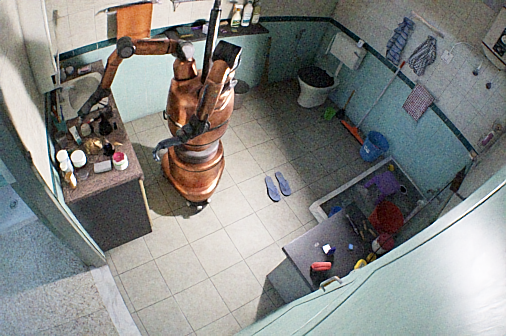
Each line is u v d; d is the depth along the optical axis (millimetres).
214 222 2126
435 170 2492
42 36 906
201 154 1768
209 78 950
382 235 1627
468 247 281
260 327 1196
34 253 1552
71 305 1443
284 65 3214
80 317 1417
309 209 2376
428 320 211
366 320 360
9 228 937
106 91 1312
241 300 1807
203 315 1682
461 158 2177
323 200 2354
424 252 448
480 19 1483
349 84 3106
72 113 1433
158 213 2055
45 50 974
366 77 2860
